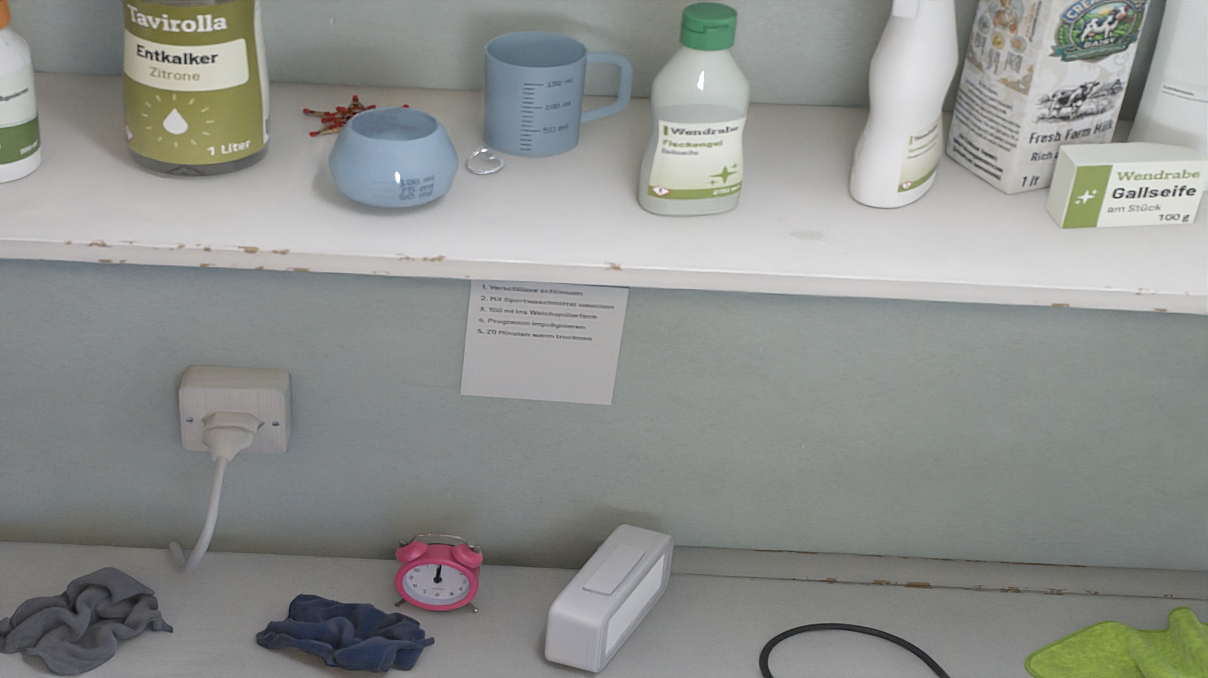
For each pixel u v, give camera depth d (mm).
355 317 1869
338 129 1659
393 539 2030
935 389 1888
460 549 1895
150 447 1973
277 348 1894
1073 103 1567
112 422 1956
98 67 1724
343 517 2016
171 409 1944
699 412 1917
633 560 1881
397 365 1900
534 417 1930
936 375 1878
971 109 1607
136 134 1589
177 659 1880
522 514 2003
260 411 1897
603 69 1703
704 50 1495
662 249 1541
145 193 1585
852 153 1655
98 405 1945
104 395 1937
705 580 1978
